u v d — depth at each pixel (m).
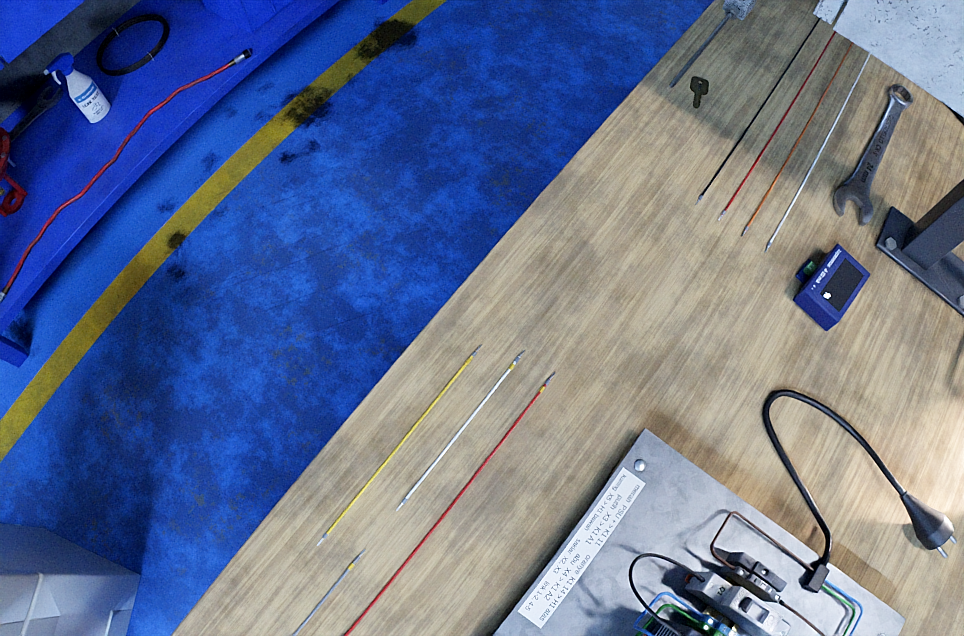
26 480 1.339
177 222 1.619
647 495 0.498
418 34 1.871
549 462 0.531
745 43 0.723
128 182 1.488
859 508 0.508
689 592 0.467
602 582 0.472
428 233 1.594
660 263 0.602
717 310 0.583
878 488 0.514
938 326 0.575
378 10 1.921
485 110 1.745
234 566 0.495
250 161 1.690
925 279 0.590
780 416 0.543
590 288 0.592
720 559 0.445
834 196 0.630
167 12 1.723
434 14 1.908
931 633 0.460
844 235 0.616
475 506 0.517
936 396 0.546
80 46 1.699
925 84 0.414
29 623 0.882
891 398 0.547
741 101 0.683
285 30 1.654
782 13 0.751
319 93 1.781
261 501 1.341
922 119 0.686
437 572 0.497
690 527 0.487
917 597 0.473
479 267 0.600
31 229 1.418
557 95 1.767
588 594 0.469
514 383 0.558
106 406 1.419
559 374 0.560
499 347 0.570
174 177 1.678
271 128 1.734
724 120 0.671
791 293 0.590
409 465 0.530
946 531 0.463
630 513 0.493
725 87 0.691
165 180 1.675
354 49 1.850
